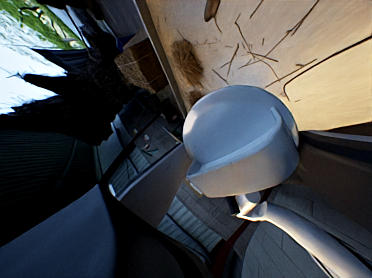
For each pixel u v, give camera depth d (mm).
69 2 1458
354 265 160
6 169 2412
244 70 230
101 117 3423
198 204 2110
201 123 54
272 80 185
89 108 2673
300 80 139
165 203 51
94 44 1684
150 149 3249
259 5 118
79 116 2217
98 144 3654
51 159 2820
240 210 257
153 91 742
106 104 3452
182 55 291
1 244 1773
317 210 990
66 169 2681
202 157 67
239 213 243
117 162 3538
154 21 240
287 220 185
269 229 1229
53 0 1408
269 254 1099
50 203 2169
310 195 1082
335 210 937
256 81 229
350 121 147
